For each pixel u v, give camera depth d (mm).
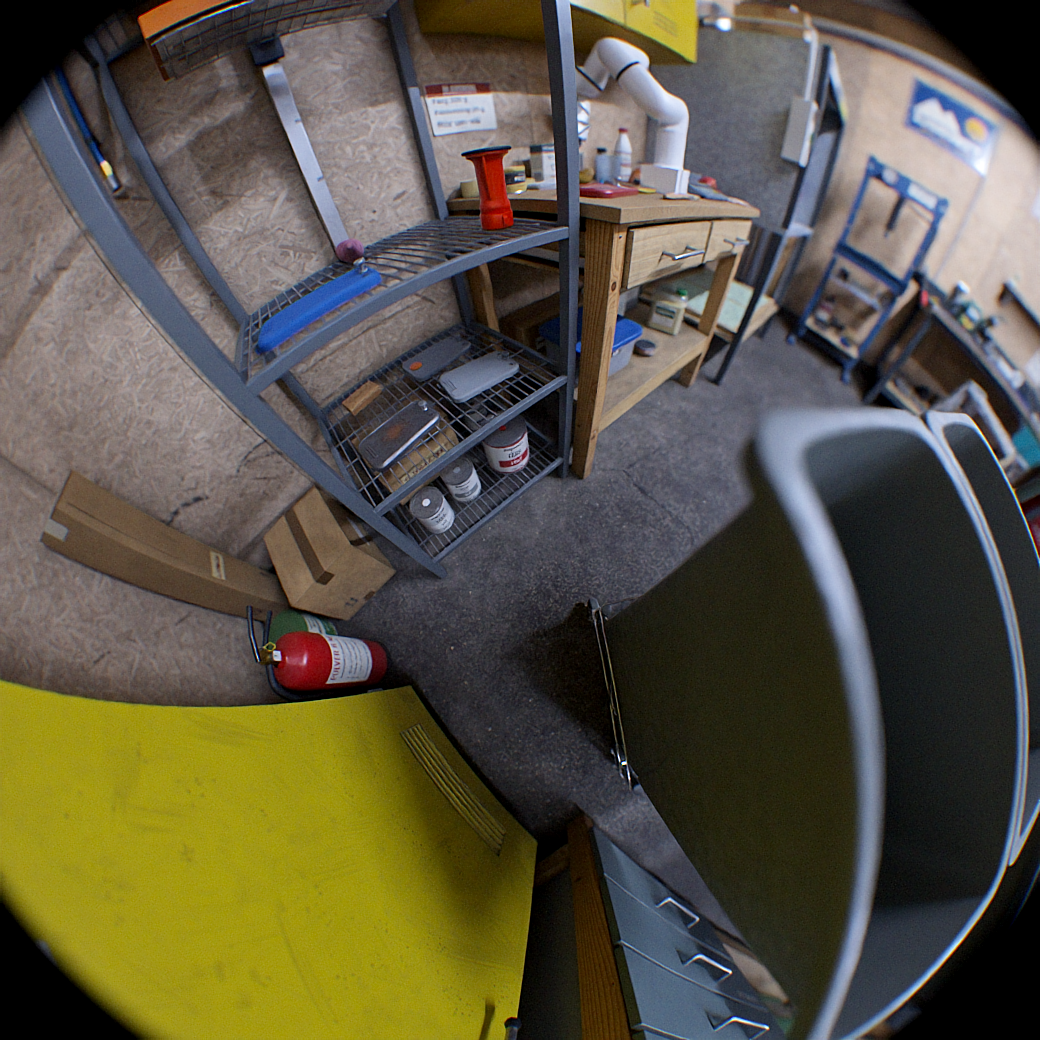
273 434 325
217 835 104
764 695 136
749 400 1251
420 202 532
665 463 1129
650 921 229
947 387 683
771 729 123
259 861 116
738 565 174
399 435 650
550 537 1044
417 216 560
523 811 644
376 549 1042
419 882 234
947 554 95
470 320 900
